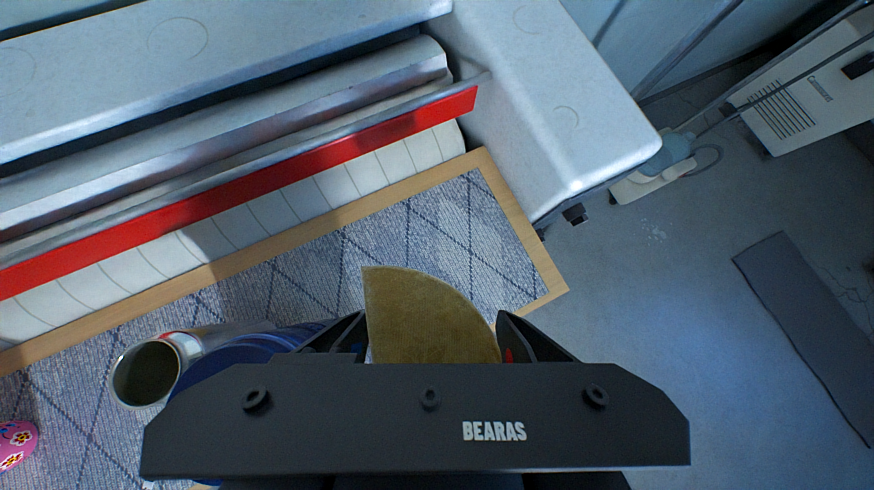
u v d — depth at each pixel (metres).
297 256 0.327
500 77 0.271
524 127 0.269
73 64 0.240
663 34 0.899
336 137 0.255
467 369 0.055
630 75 1.081
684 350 1.256
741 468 1.156
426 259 0.334
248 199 0.277
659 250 1.361
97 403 0.282
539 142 0.260
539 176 0.285
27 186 0.237
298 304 0.314
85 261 0.250
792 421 1.211
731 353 1.264
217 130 0.256
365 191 0.350
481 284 0.331
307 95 0.270
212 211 0.268
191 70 0.245
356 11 0.270
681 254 1.362
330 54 0.374
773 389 1.237
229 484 0.058
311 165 0.274
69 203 0.243
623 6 0.674
